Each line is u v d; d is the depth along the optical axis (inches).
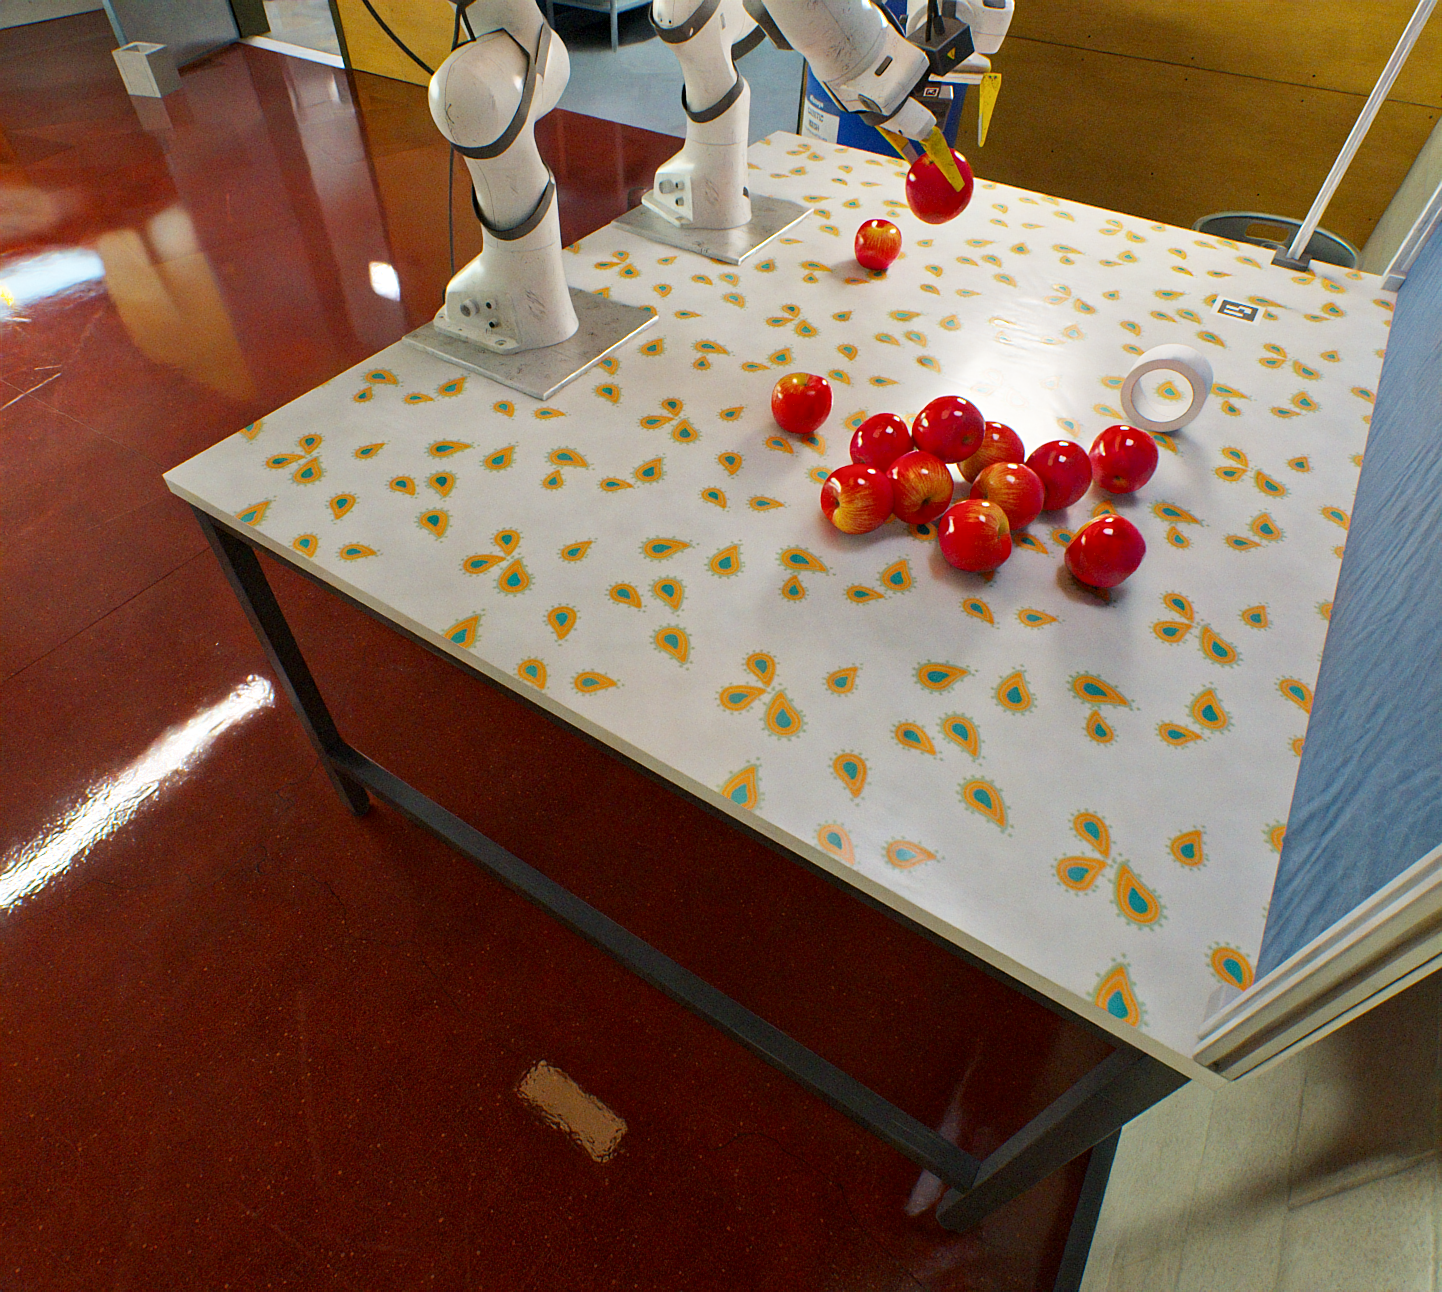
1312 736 33.03
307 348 113.57
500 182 44.89
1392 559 33.86
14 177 150.38
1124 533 37.04
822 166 73.85
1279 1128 32.86
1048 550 41.02
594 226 140.76
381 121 173.10
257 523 41.28
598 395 49.18
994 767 32.66
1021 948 27.93
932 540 41.34
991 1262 48.46
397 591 38.37
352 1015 56.96
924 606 38.35
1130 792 32.00
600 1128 52.74
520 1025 56.76
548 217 47.51
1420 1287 22.48
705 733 33.50
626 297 57.14
